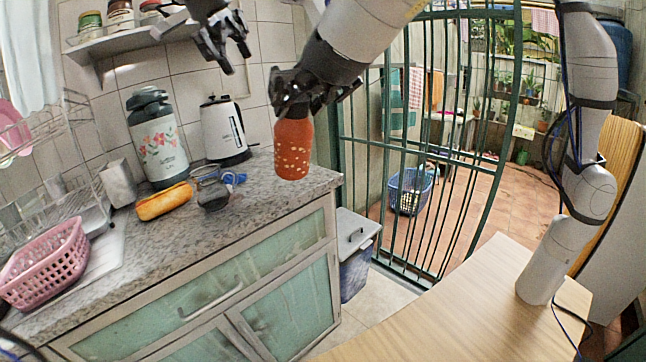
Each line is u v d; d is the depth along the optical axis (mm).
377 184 1874
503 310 329
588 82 136
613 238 429
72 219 277
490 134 2945
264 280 480
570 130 178
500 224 1479
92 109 429
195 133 737
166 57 551
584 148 203
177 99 641
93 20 258
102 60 391
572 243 227
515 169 2432
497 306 342
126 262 281
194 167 709
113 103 479
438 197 1950
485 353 266
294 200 447
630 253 351
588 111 161
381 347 323
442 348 299
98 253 293
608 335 404
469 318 337
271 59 839
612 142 437
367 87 870
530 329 271
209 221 385
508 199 1789
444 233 1488
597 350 390
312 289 648
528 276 326
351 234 873
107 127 490
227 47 689
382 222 1272
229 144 643
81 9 243
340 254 823
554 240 264
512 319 305
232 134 642
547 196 1743
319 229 562
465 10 445
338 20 149
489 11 394
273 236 457
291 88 261
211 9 233
